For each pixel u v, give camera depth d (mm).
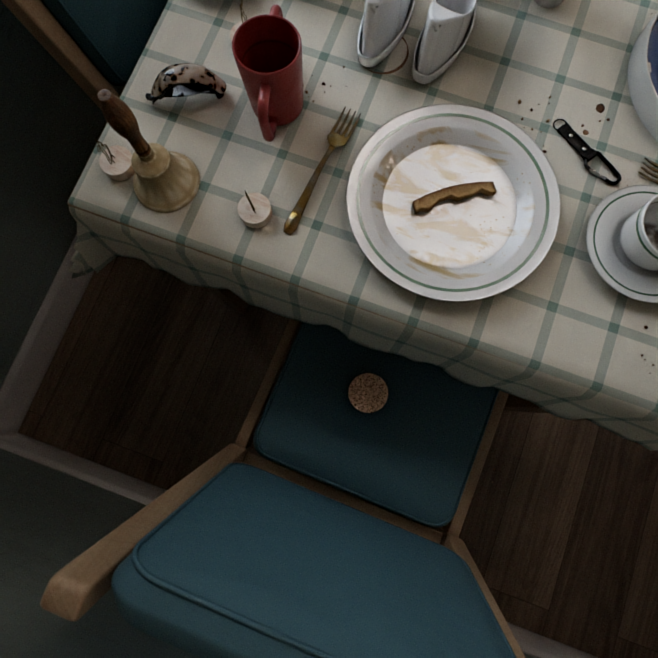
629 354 537
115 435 1249
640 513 1217
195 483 608
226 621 351
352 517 619
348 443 791
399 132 563
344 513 623
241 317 1303
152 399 1265
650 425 567
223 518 479
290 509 557
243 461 846
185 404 1263
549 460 1239
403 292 550
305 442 795
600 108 589
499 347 539
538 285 551
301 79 533
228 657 346
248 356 1285
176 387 1271
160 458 1239
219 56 602
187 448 1244
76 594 348
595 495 1224
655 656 1161
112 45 738
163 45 604
